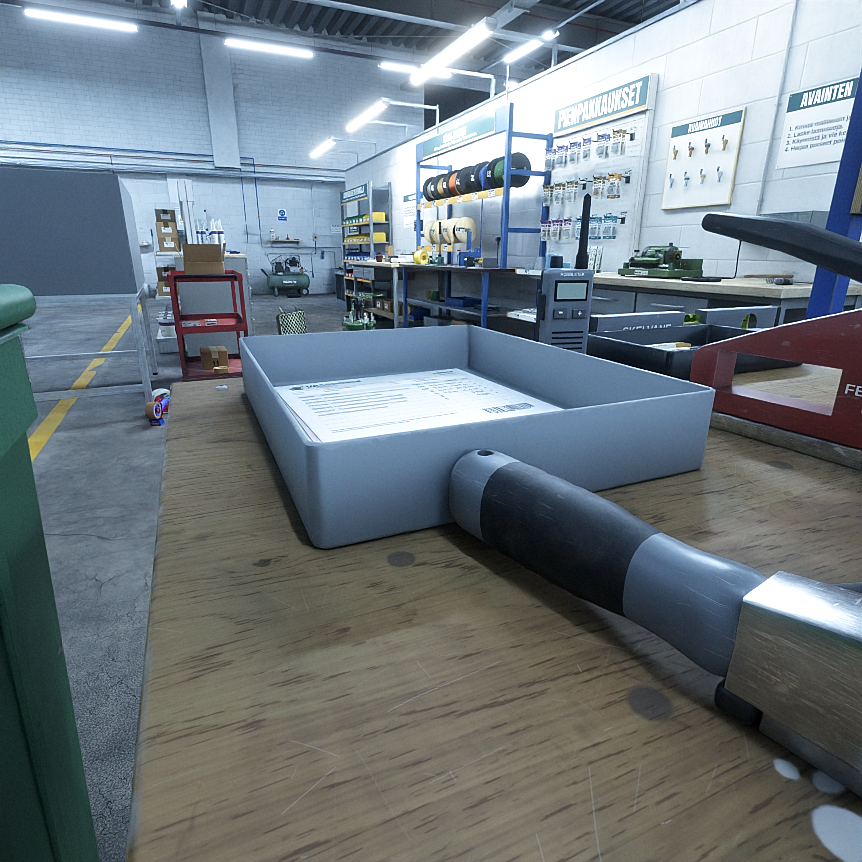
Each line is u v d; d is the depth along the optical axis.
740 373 0.636
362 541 0.261
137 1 10.531
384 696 0.172
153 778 0.145
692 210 3.244
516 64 13.892
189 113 11.406
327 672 0.182
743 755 0.152
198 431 0.422
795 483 0.333
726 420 0.426
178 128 11.404
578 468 0.304
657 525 0.280
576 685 0.177
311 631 0.201
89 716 1.244
